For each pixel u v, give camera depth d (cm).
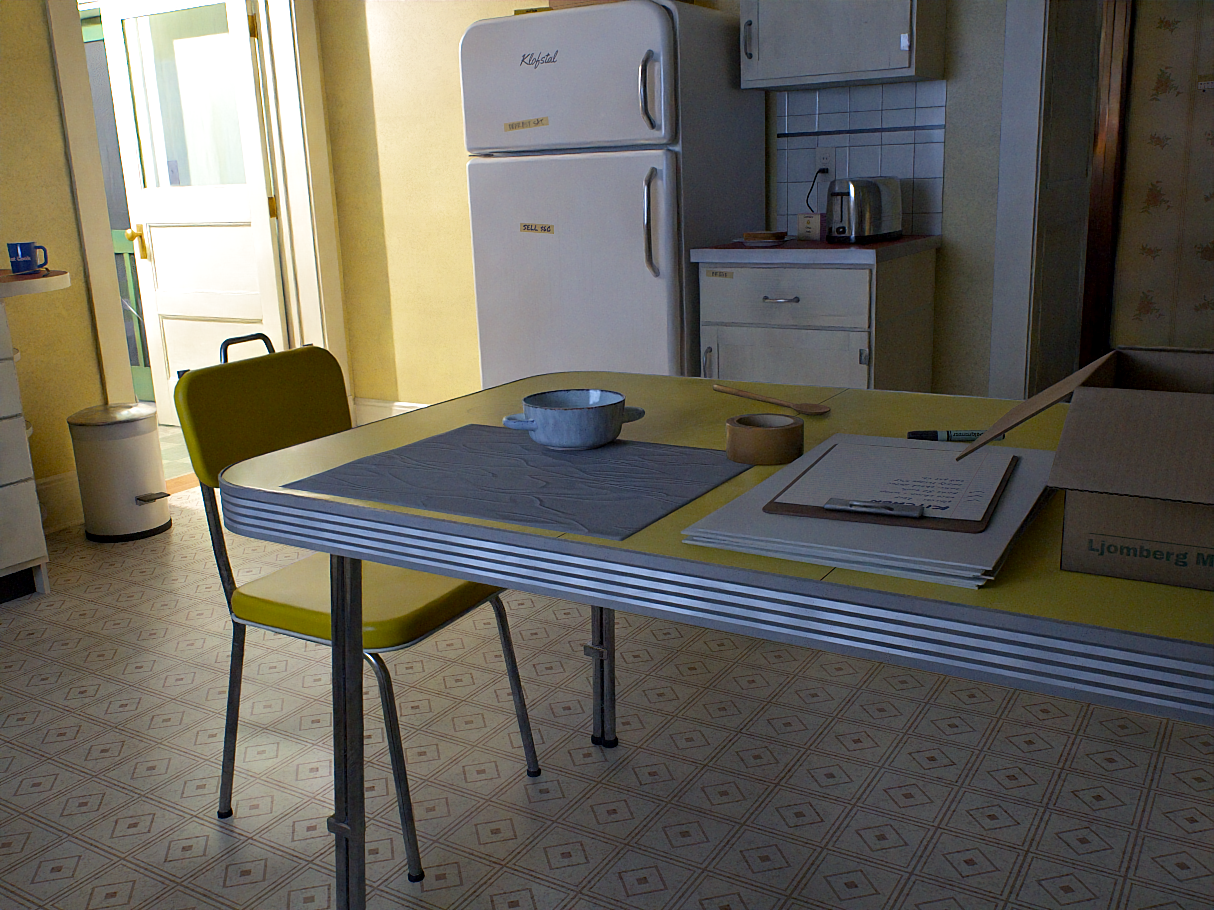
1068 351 409.9
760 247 330.5
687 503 131.1
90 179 389.1
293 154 475.1
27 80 368.8
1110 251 547.7
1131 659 91.1
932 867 186.2
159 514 382.9
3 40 360.9
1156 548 100.4
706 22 333.4
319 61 474.3
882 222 329.1
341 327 497.6
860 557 106.1
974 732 229.5
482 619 298.1
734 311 333.2
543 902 181.0
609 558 116.5
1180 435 93.0
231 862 194.9
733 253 326.5
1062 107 357.5
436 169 457.3
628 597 116.5
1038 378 363.7
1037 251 346.4
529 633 287.8
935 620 99.4
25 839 204.3
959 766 216.9
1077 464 94.0
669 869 188.3
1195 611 94.9
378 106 465.6
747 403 185.7
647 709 244.7
